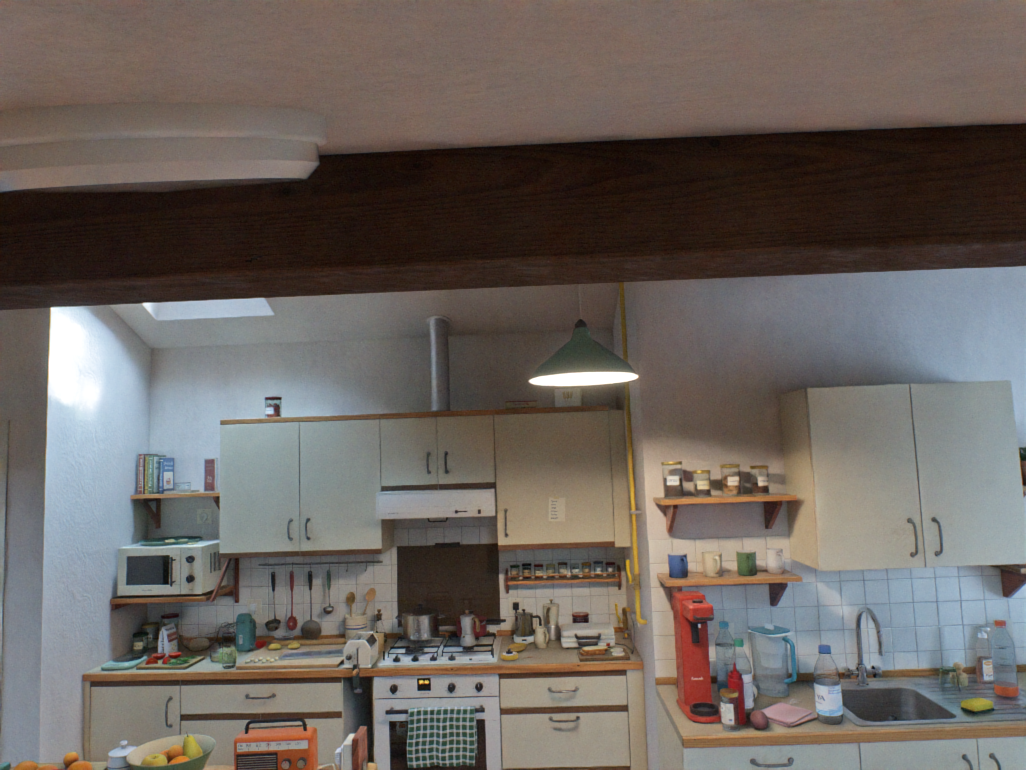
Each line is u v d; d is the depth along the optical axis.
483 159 0.921
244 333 4.150
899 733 2.445
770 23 0.262
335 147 0.802
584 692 3.428
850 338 3.191
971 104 0.615
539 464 3.797
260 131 0.424
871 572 3.077
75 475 3.522
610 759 3.392
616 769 3.385
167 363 4.264
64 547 3.416
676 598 2.808
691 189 0.907
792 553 3.074
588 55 0.312
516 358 4.193
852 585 3.074
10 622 3.240
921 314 3.191
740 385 3.186
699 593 2.803
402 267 0.915
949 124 0.870
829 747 2.467
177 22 0.220
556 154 0.918
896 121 0.786
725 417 3.174
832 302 3.210
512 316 4.048
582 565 4.052
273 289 1.002
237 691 3.485
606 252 0.902
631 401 3.501
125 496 3.947
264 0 0.201
